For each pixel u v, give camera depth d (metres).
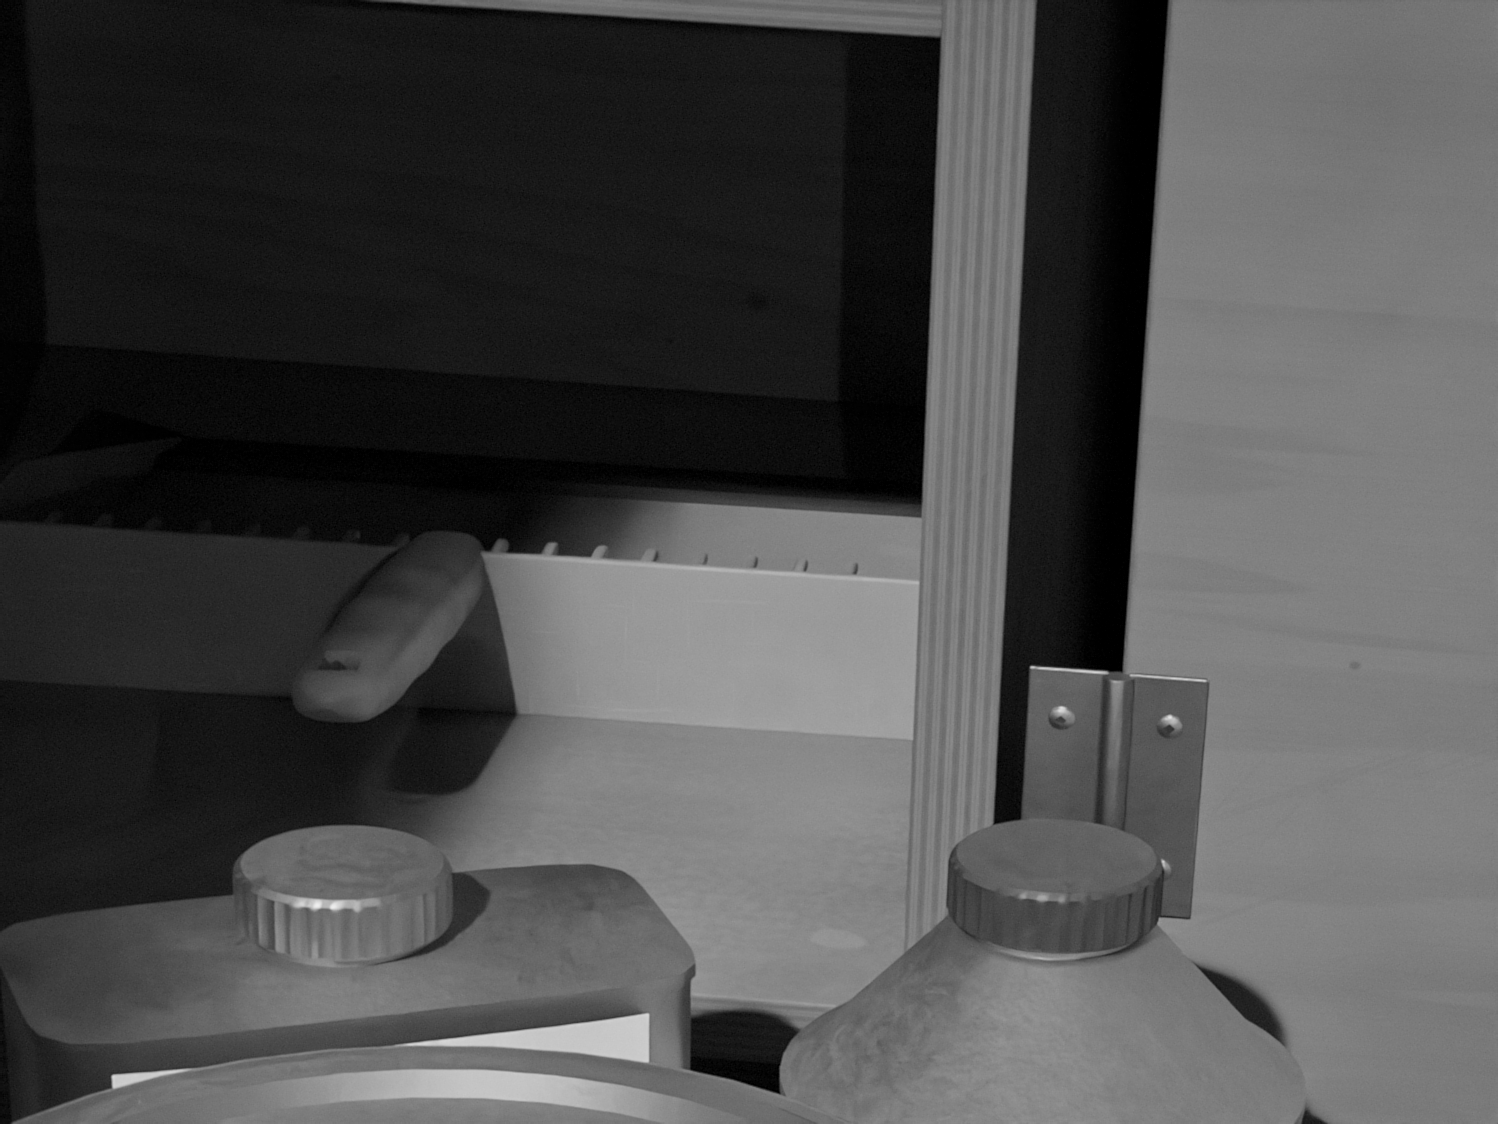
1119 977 0.786
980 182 0.862
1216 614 0.882
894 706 1.105
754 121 1.329
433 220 1.358
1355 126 0.827
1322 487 0.865
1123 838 0.800
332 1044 0.772
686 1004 0.801
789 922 1.004
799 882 1.025
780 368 1.370
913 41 1.311
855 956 0.988
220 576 1.103
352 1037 0.773
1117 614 1.209
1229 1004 0.814
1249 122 0.829
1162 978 0.792
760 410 1.360
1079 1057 0.780
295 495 1.255
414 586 1.049
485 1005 0.778
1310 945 0.919
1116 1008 0.784
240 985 0.775
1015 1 0.842
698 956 0.984
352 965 0.781
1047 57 0.873
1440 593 0.874
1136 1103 0.781
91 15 1.338
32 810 1.046
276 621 1.108
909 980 0.797
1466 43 0.816
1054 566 1.008
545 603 1.099
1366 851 0.906
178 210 1.367
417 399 1.356
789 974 0.977
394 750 1.090
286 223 1.365
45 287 1.386
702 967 0.979
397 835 0.800
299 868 0.784
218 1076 0.692
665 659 1.104
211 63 1.341
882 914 1.010
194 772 1.072
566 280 1.363
